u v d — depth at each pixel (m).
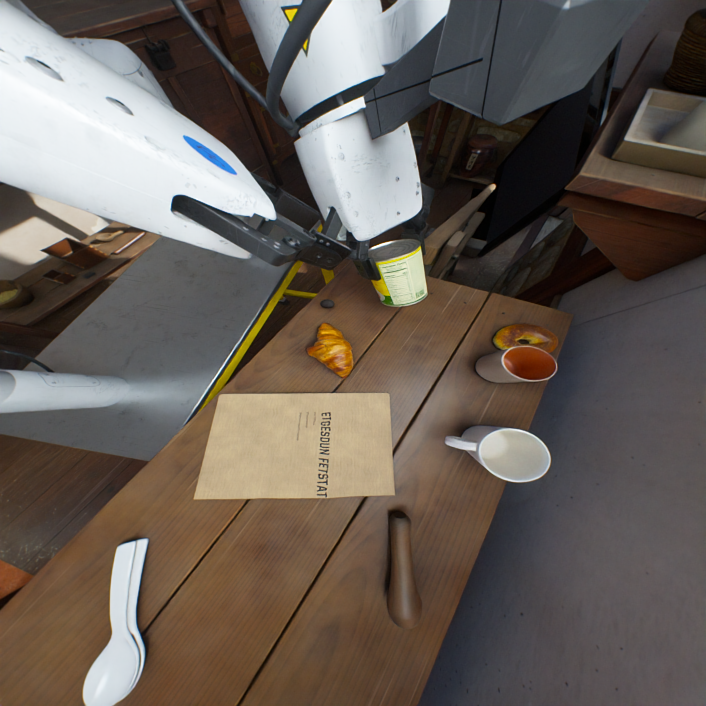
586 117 0.899
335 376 0.362
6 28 0.057
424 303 0.422
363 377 0.362
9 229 1.075
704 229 0.303
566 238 0.857
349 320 0.403
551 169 1.022
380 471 0.307
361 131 0.148
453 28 0.079
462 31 0.078
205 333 0.466
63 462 0.970
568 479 0.300
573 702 0.185
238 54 1.085
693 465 0.211
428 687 0.286
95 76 0.071
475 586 0.316
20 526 0.881
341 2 0.102
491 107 0.090
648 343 0.324
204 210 0.095
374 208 0.193
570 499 0.283
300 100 0.133
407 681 0.235
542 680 0.207
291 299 1.331
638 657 0.172
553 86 0.090
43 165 0.068
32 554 0.849
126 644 0.233
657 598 0.182
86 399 0.356
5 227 1.063
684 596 0.172
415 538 0.282
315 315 0.405
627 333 0.366
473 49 0.080
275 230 0.588
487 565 0.321
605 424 0.304
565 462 0.318
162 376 0.428
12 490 0.926
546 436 0.374
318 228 0.618
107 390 0.382
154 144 0.075
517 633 0.244
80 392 0.345
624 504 0.235
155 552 0.270
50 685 0.227
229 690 0.229
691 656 0.155
